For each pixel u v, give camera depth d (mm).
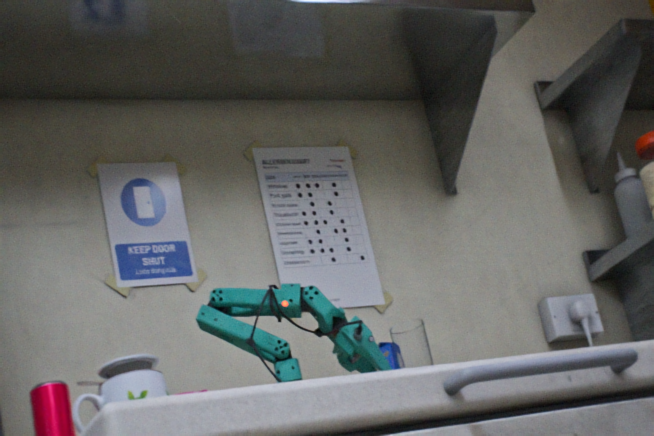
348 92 2603
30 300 2178
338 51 2444
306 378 2357
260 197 2457
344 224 2516
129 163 2355
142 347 2236
